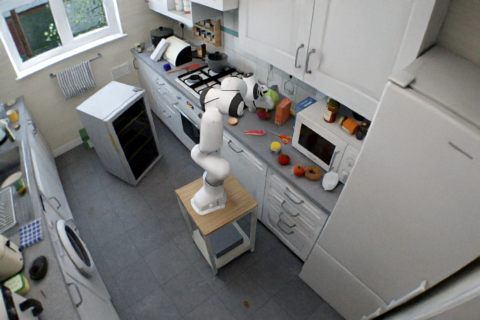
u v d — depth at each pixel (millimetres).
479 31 874
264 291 1875
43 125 2501
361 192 1032
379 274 1155
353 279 1353
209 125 1203
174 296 1816
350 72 1202
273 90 1940
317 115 1507
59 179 2334
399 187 867
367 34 1036
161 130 3157
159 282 1887
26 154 1589
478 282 639
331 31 1170
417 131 725
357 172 1003
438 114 648
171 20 2944
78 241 1741
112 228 2197
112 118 1992
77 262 1421
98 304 1319
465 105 670
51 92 2394
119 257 2006
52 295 956
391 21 922
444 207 743
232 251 1964
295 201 1540
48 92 2369
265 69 2144
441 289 924
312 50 1298
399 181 857
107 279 1856
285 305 1794
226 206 1591
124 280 1868
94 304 1255
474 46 922
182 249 2107
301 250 1853
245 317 1727
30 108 2299
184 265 2006
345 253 1306
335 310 1751
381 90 1119
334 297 1630
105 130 2051
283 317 1728
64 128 2715
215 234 1958
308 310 1762
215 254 1862
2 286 745
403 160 810
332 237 1335
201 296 1830
